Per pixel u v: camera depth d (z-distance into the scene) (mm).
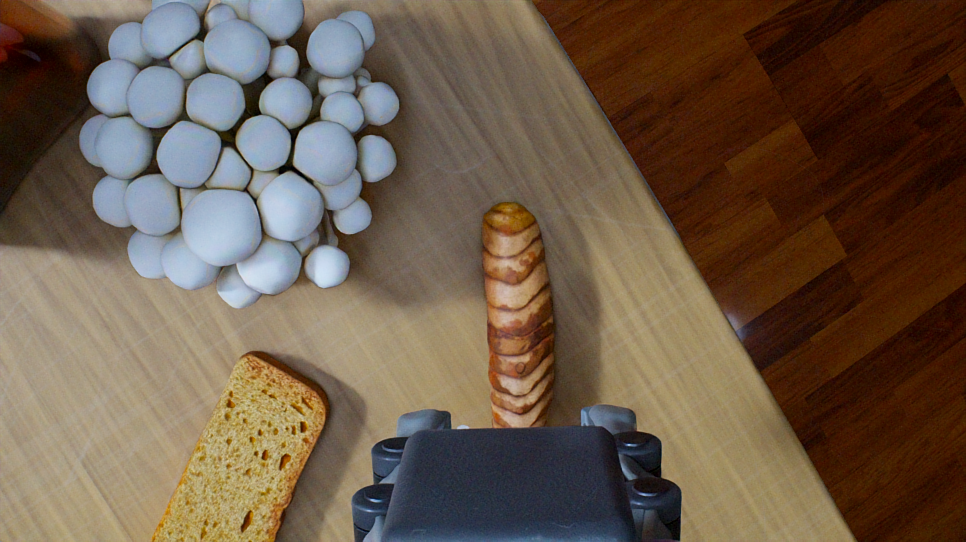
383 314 365
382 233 364
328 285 306
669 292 371
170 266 294
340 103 298
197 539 347
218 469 347
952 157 1327
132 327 359
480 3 366
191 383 360
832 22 1314
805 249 1314
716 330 372
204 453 347
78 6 357
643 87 1299
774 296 1312
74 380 358
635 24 1298
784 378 1314
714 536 373
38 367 357
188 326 360
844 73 1316
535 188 368
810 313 1316
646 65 1299
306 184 291
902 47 1321
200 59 292
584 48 1294
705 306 372
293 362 363
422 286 365
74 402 358
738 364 373
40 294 357
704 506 372
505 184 367
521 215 347
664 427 371
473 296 366
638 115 1299
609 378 370
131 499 359
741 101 1307
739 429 373
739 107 1307
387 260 364
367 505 203
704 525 373
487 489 132
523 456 142
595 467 137
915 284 1325
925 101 1324
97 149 288
